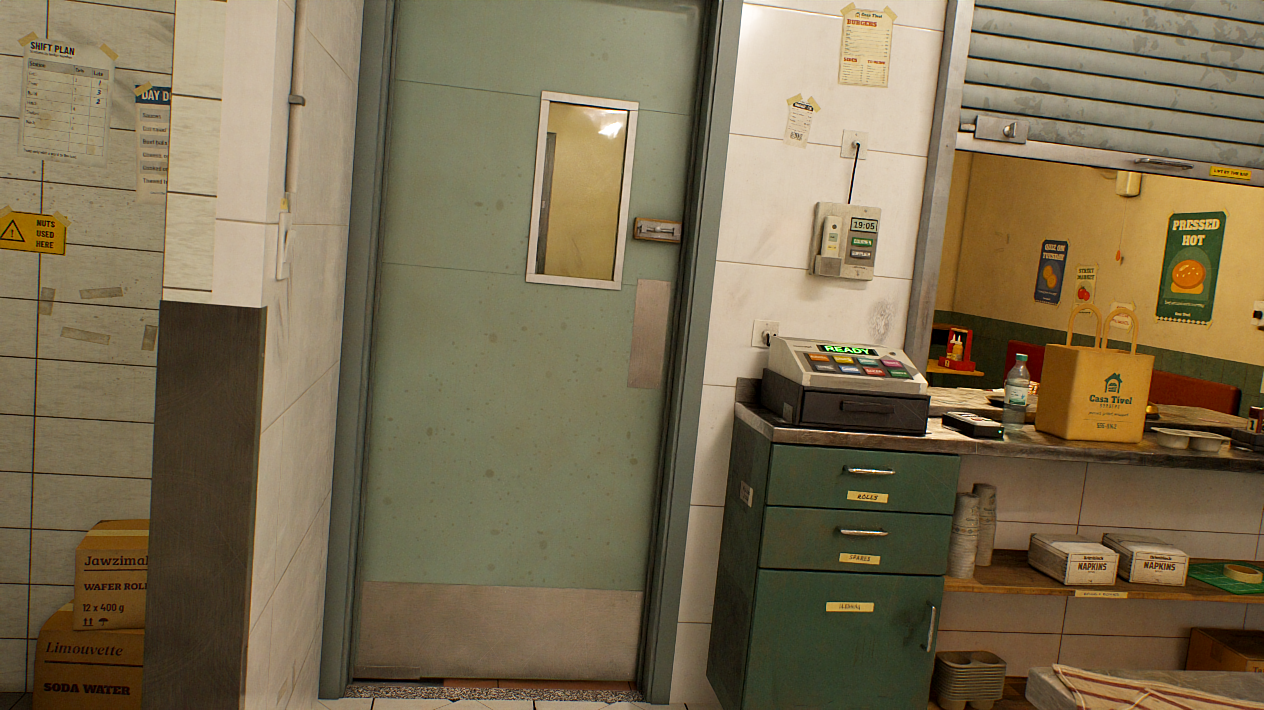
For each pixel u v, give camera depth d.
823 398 2.473
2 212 2.442
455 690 2.840
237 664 1.630
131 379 2.541
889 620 2.559
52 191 2.457
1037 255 6.648
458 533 2.844
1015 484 2.993
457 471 2.822
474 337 2.783
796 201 2.772
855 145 2.759
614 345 2.851
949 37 2.742
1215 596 2.747
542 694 2.868
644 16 2.751
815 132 2.757
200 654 1.618
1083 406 2.687
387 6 2.528
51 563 2.565
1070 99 2.825
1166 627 3.142
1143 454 2.621
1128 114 2.855
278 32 1.539
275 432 1.778
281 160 1.640
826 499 2.489
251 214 1.549
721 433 2.820
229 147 1.532
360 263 2.588
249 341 1.570
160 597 1.596
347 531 2.668
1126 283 5.721
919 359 2.821
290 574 2.072
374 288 2.682
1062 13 2.787
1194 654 3.067
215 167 1.532
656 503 2.899
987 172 7.391
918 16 2.764
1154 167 2.882
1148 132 2.885
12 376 2.494
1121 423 2.723
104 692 2.328
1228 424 3.105
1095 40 2.810
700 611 2.876
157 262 2.517
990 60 2.782
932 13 2.770
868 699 2.577
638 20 2.749
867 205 2.808
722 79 2.684
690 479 2.809
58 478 2.542
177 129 1.517
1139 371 2.715
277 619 1.956
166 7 2.448
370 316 2.634
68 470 2.543
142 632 2.324
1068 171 6.372
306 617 2.361
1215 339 5.005
